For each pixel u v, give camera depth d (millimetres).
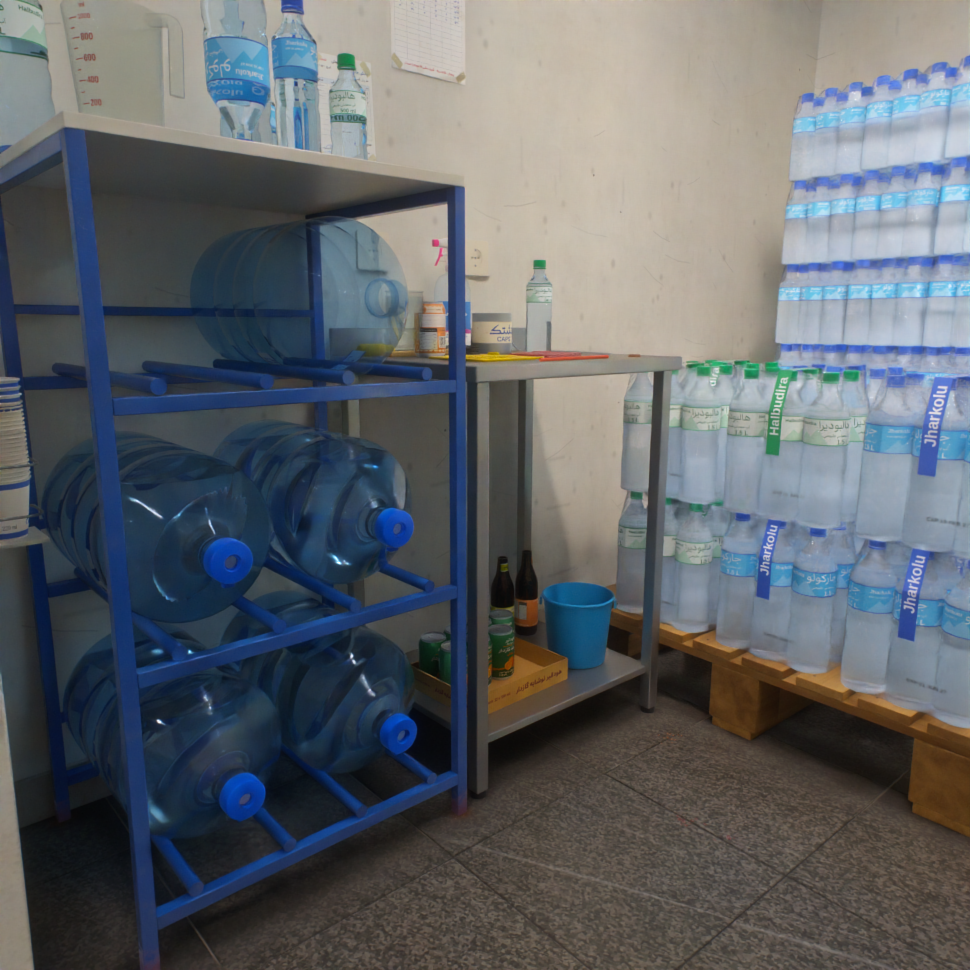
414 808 1546
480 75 1924
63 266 1406
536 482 2266
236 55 1102
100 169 1183
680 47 2382
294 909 1286
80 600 1509
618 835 1469
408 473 1964
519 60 1995
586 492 2415
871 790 1617
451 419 1380
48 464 1438
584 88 2154
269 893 1321
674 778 1651
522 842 1447
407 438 1946
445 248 1934
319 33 1646
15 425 1082
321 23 1646
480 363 1457
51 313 1370
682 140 2454
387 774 1661
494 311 2066
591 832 1477
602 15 2156
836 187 2235
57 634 1492
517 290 2107
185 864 1225
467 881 1349
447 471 2045
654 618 1874
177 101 1488
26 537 1121
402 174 1225
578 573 2448
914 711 1544
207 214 1553
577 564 2439
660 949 1208
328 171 1178
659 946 1214
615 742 1789
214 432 1627
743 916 1275
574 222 2206
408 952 1199
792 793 1603
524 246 2099
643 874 1368
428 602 1391
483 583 1492
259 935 1233
